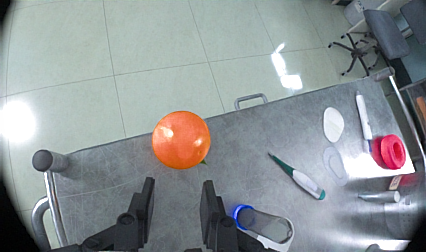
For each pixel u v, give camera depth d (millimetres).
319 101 433
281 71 1585
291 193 341
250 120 361
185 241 265
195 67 1342
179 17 1432
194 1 1527
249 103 1390
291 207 333
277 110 388
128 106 1120
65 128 974
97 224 237
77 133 987
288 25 1799
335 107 445
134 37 1267
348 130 436
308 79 1657
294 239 316
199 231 276
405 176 406
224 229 117
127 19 1292
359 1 2009
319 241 328
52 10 1136
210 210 130
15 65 967
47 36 1080
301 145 380
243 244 114
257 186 326
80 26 1169
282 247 302
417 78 1982
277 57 1620
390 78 499
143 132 1102
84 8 1214
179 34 1385
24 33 1033
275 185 336
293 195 341
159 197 274
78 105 1031
